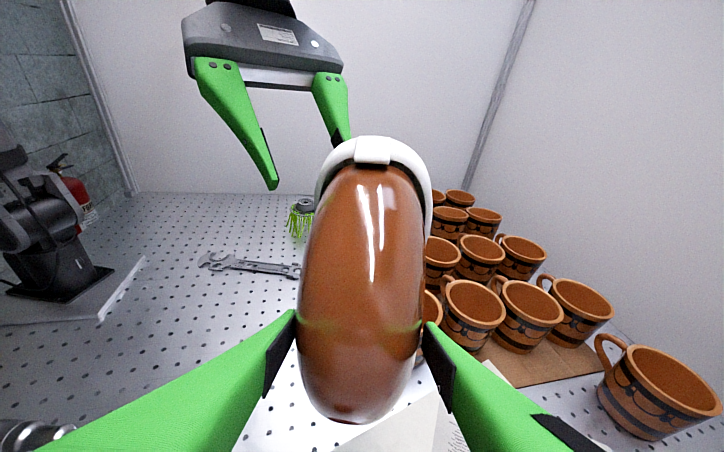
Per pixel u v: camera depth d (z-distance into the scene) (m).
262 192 0.811
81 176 1.715
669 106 0.438
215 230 0.622
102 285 0.435
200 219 0.654
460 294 0.443
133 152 0.679
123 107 0.625
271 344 0.081
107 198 1.946
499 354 0.424
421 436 0.317
